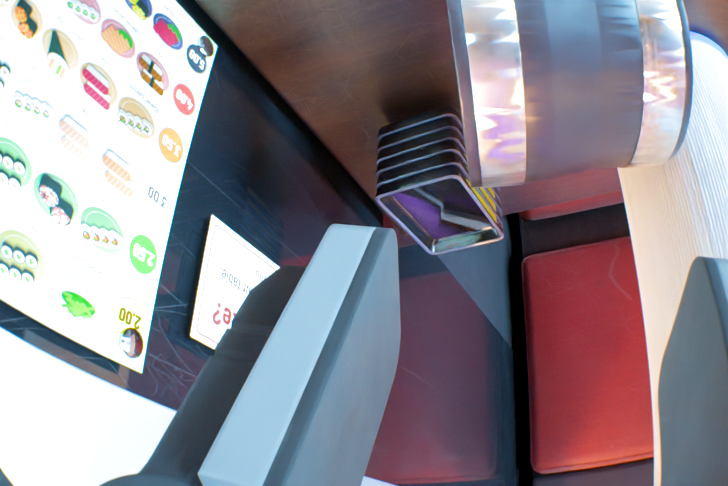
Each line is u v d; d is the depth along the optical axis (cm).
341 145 49.1
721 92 31.9
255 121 42.9
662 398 6.8
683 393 5.9
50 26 25.1
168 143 32.6
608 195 101.9
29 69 23.7
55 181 24.8
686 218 30.0
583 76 22.0
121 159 29.0
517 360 103.6
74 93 26.5
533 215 109.8
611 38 21.2
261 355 5.2
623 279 94.4
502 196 54.2
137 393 28.3
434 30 38.0
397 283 7.4
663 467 6.0
